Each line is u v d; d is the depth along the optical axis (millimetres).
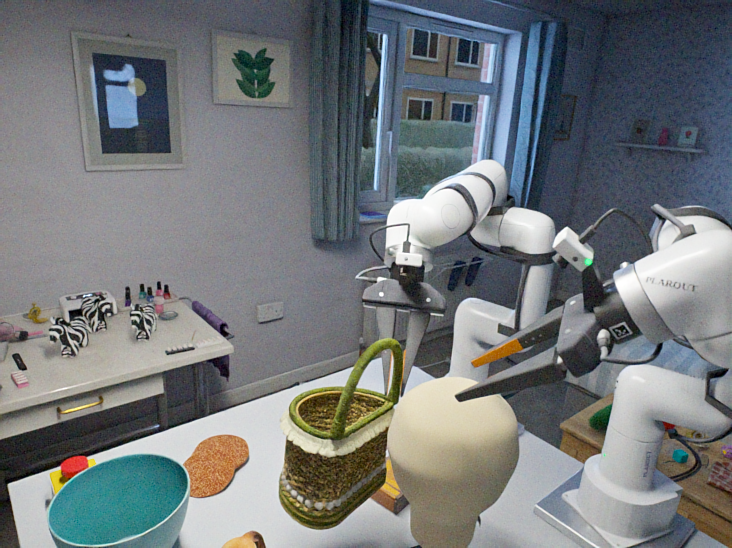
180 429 1063
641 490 816
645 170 3899
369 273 3033
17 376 1435
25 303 1987
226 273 2499
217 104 2246
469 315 1019
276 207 2575
